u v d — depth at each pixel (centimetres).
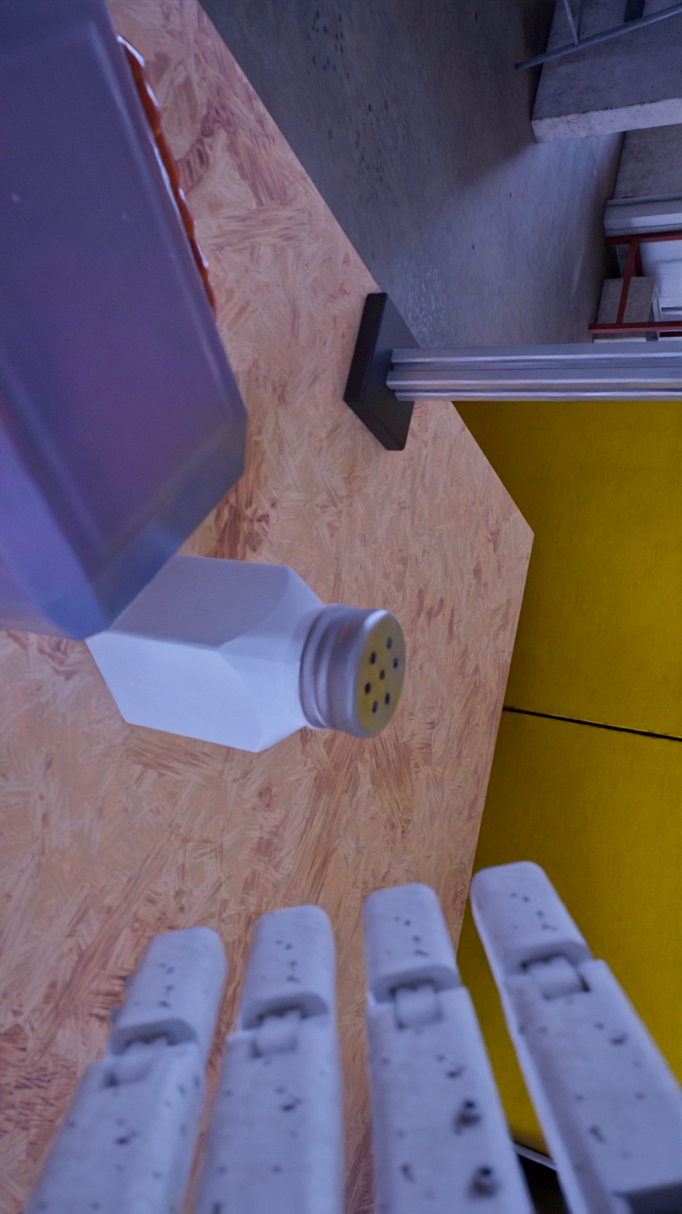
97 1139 9.7
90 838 27.8
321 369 37.8
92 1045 29.2
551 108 283.4
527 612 95.3
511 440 102.2
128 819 29.5
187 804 32.6
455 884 67.1
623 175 420.4
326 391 38.5
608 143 396.3
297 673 23.7
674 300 452.2
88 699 27.0
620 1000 10.4
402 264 208.4
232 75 29.7
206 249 29.5
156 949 14.1
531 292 312.0
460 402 106.7
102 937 29.0
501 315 283.5
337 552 41.5
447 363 40.6
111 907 29.2
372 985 12.0
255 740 25.6
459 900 68.8
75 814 27.1
